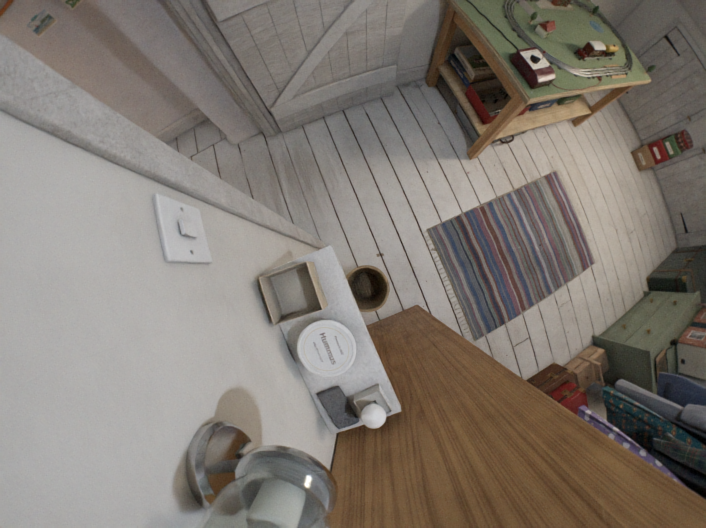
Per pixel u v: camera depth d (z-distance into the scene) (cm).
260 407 27.5
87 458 6.9
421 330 95.5
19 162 7.6
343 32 92.5
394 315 141.8
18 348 5.9
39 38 39.0
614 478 13.3
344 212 150.8
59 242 10.5
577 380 126.1
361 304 129.2
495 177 153.6
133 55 82.4
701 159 105.8
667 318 102.7
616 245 150.2
